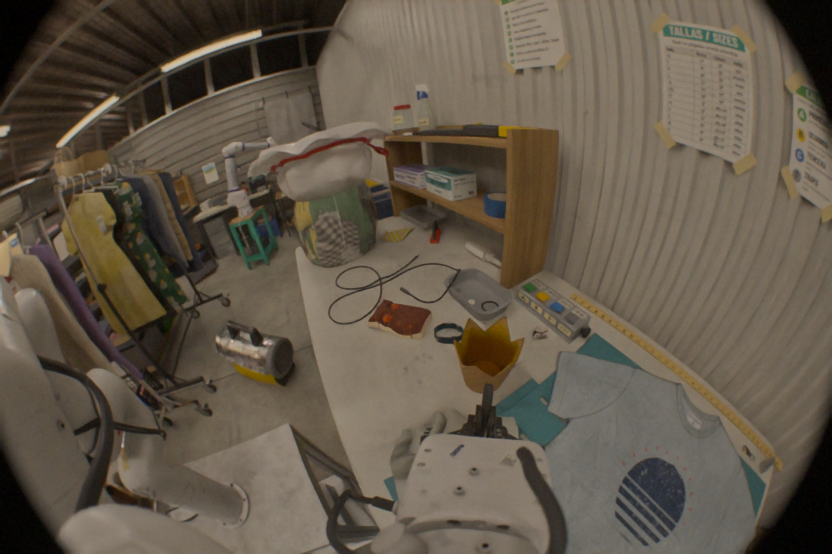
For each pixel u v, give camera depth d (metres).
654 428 0.262
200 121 2.439
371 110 1.655
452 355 0.547
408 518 0.088
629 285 0.508
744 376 0.177
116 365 1.320
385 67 1.235
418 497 0.103
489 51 0.616
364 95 1.668
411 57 0.987
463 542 0.060
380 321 0.633
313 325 0.682
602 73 0.360
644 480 0.194
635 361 0.413
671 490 0.147
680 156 0.285
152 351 1.261
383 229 1.190
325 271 0.928
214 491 0.264
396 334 0.611
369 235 0.933
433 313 0.672
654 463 0.208
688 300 0.351
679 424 0.237
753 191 0.139
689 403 0.259
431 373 0.513
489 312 0.591
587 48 0.345
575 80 0.434
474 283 0.752
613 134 0.413
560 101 0.509
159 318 1.068
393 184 1.173
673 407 0.273
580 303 0.606
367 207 0.897
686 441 0.201
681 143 0.270
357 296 0.775
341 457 0.942
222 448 0.914
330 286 0.839
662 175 0.339
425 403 0.454
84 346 0.369
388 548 0.055
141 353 1.158
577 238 0.636
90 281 0.637
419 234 1.095
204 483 0.256
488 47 0.609
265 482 0.378
